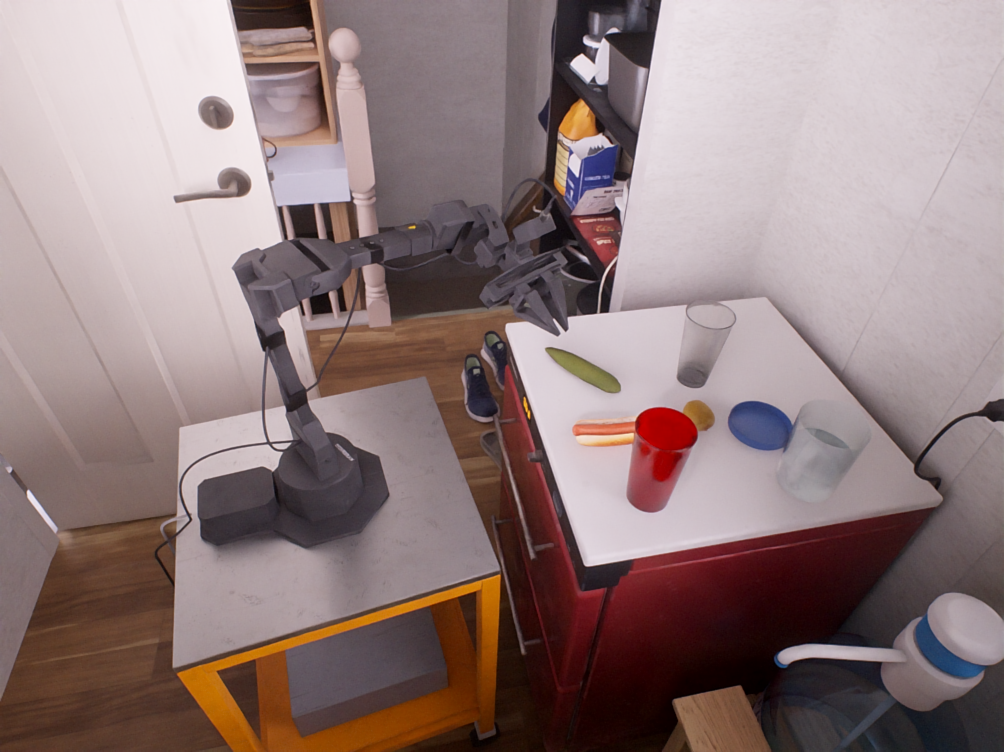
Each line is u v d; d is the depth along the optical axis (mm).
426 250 911
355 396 1261
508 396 1348
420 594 952
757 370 1196
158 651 1630
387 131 3882
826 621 1222
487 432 2167
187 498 1067
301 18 2362
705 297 1537
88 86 1156
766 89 1216
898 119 1044
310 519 1029
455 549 1008
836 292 1235
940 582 1069
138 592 1749
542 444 1092
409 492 1089
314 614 922
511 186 4012
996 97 879
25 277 1365
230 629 902
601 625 1050
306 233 4216
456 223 902
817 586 1106
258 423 1200
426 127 3914
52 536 1827
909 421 1094
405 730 1304
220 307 1502
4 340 1449
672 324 1296
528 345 1233
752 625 1162
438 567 984
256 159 1290
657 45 1166
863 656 817
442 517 1053
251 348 1589
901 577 1154
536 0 3002
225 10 1113
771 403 1130
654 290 1490
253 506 994
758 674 1343
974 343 955
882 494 984
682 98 1194
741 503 964
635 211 1352
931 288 1019
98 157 1238
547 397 1126
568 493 969
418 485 1101
